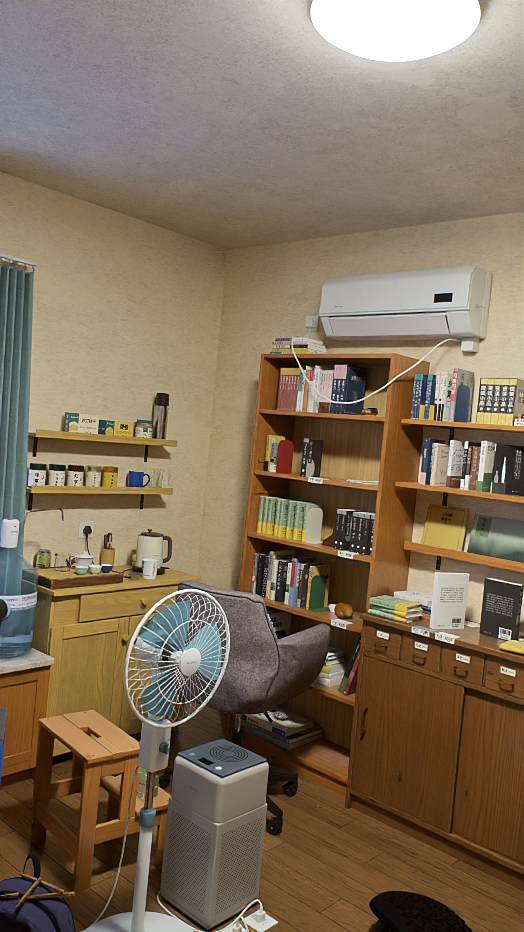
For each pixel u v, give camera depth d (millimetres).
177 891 2570
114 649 3704
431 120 2519
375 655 3336
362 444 3848
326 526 3978
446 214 3488
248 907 2567
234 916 2574
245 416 4402
